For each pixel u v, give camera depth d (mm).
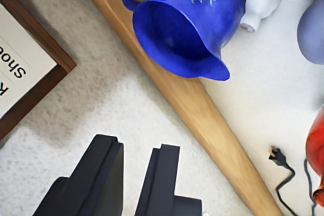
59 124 354
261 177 667
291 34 322
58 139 354
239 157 596
